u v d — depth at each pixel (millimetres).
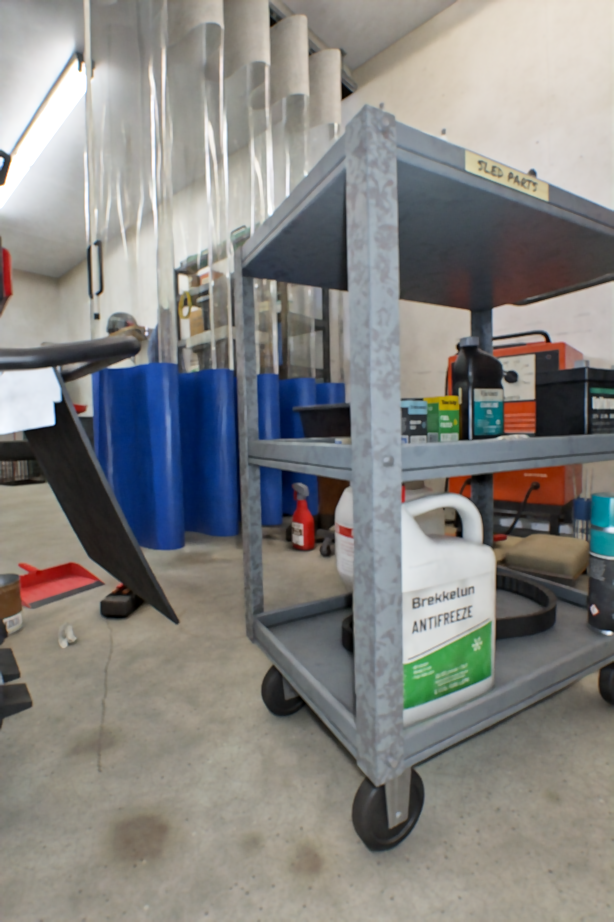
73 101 2662
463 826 546
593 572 752
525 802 578
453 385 1873
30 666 957
